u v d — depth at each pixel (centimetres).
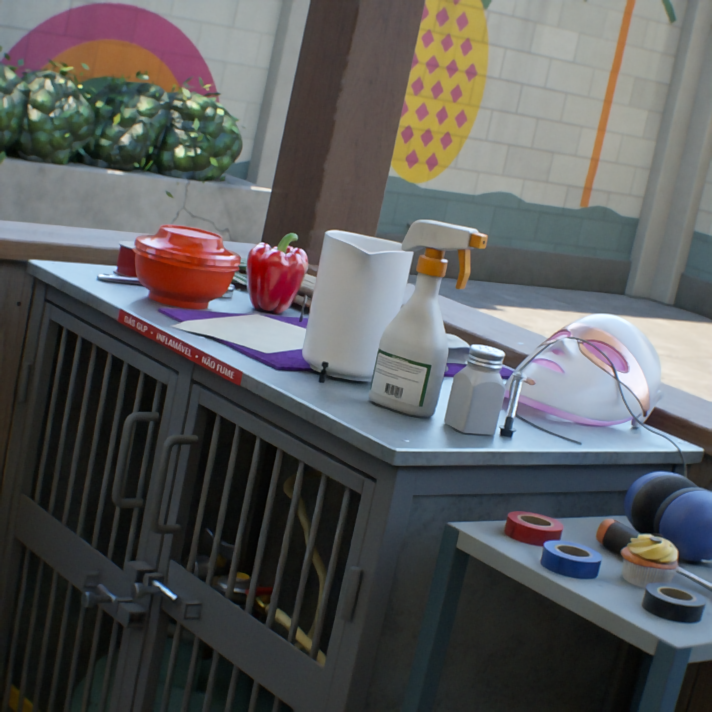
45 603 256.0
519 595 195.5
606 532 179.6
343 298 197.0
